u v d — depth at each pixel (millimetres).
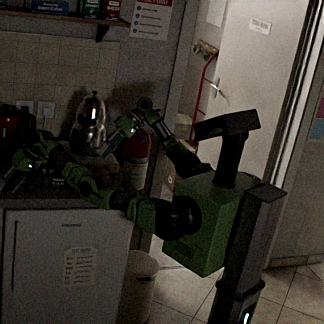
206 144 4078
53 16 2223
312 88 3094
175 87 2759
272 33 3335
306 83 3125
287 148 3297
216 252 1681
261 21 3426
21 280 2216
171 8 2574
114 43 2539
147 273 2678
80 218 2192
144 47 2614
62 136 2649
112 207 1733
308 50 3086
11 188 2073
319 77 3078
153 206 1614
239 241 1662
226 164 1701
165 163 2940
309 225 3611
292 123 3251
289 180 3340
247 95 3595
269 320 3088
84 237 2240
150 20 2561
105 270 2357
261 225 1611
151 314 2955
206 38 4876
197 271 1698
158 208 1601
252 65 3535
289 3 3176
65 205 2139
